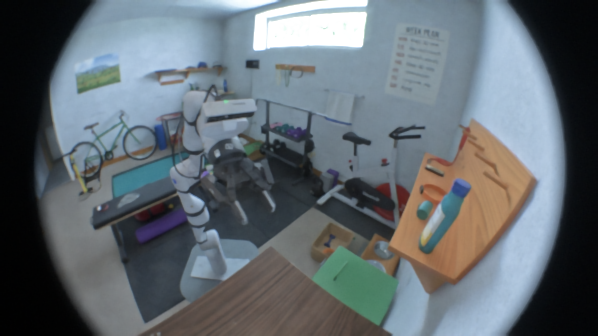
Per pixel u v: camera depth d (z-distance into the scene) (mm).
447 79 1237
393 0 1231
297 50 2119
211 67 3128
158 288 1001
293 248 1523
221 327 441
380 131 1824
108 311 671
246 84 3001
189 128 428
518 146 263
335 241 1582
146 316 789
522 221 178
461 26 964
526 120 233
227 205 294
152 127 2714
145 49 2079
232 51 2961
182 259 1264
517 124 281
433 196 620
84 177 1733
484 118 594
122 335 581
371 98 1765
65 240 922
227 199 292
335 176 2238
